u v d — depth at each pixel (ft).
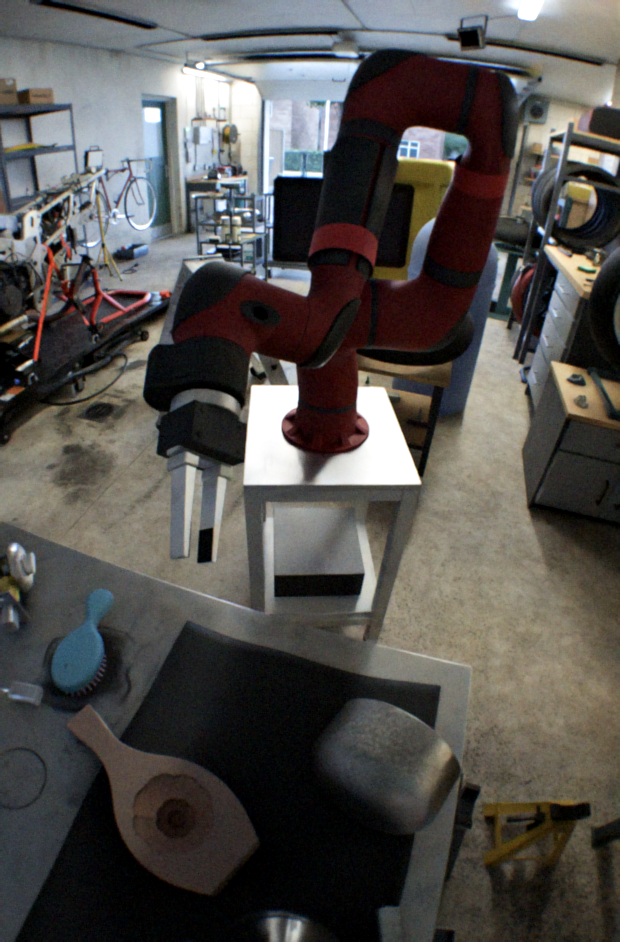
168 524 5.927
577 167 7.931
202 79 18.707
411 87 1.652
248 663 1.531
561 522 6.275
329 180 1.752
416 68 1.616
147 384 1.449
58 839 1.020
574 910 2.591
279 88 20.027
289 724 1.372
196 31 11.639
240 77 18.229
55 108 10.121
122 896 0.923
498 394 9.246
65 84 11.847
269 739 1.330
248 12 9.853
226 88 20.901
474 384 9.524
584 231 9.785
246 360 1.564
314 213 2.567
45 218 7.501
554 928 2.501
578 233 9.677
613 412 5.274
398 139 1.756
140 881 0.963
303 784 1.220
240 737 1.329
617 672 4.371
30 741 1.237
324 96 20.226
